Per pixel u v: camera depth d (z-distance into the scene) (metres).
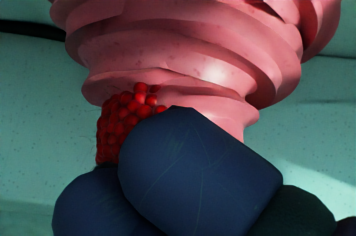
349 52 0.227
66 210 0.087
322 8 0.121
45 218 0.228
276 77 0.119
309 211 0.074
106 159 0.112
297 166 0.215
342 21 0.208
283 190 0.076
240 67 0.114
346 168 0.215
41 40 0.229
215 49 0.109
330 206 0.210
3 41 0.228
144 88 0.115
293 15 0.119
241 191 0.074
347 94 0.224
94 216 0.085
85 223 0.086
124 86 0.117
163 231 0.079
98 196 0.087
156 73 0.114
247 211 0.073
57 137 0.217
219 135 0.078
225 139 0.078
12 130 0.217
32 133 0.217
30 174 0.212
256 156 0.079
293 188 0.077
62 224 0.087
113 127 0.113
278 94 0.131
